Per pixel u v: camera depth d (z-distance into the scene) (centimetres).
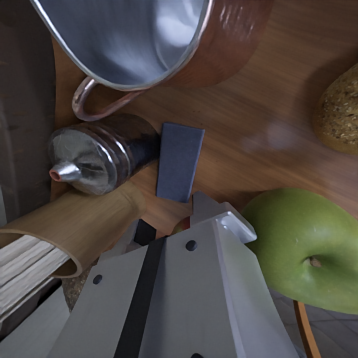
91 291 12.3
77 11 11.9
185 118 21.4
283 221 14.4
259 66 16.6
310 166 19.0
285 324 177.4
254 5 11.6
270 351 7.8
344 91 13.4
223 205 12.3
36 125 19.7
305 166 19.1
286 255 13.8
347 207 19.6
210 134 21.2
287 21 15.1
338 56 15.0
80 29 11.8
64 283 42.9
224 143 21.1
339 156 17.7
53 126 21.4
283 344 8.9
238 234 12.8
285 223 14.3
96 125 18.8
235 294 8.0
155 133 23.1
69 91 20.4
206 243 10.0
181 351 7.3
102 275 12.9
